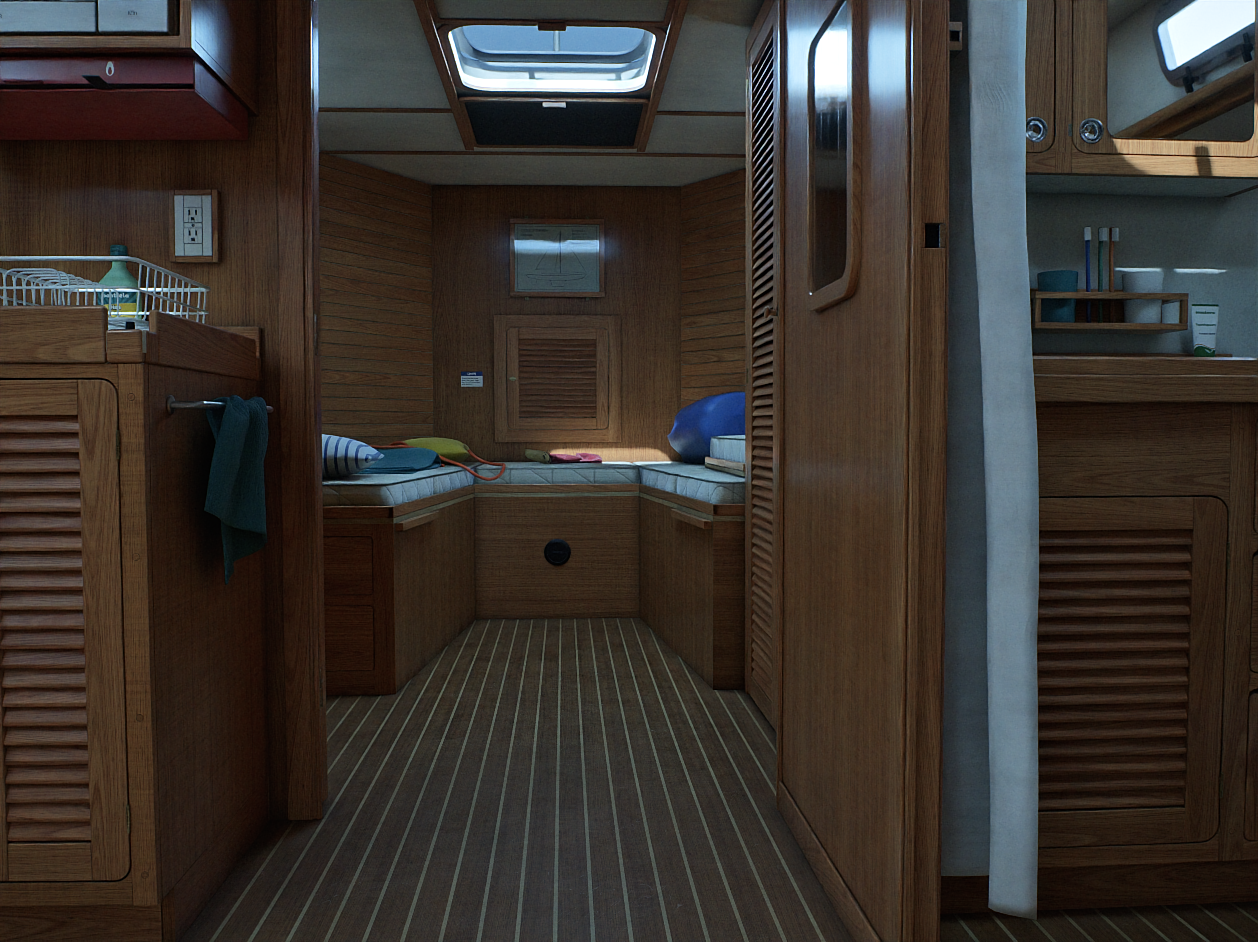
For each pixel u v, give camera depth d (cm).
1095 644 165.7
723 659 320.4
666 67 333.4
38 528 150.5
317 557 212.2
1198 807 167.1
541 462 464.6
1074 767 166.3
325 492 313.9
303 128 208.0
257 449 179.2
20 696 151.9
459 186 507.0
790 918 169.8
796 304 202.8
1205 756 166.7
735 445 351.6
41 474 151.3
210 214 205.7
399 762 250.8
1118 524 164.4
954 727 147.8
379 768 246.3
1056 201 212.3
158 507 155.5
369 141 429.8
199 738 172.2
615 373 513.2
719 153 450.9
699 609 337.7
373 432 476.1
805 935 164.0
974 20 135.4
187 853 165.9
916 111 133.0
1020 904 136.2
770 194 311.3
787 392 211.5
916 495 135.1
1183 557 165.6
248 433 177.9
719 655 320.3
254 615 203.7
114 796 152.4
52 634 152.0
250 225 208.4
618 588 443.7
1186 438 164.4
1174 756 167.7
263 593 210.0
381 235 477.8
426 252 504.3
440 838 203.8
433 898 177.4
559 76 364.5
